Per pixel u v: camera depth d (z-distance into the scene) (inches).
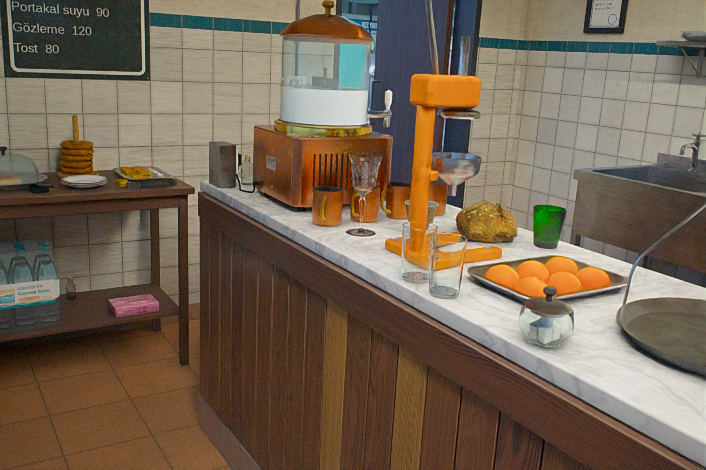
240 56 133.81
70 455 93.73
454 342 49.94
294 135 78.80
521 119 172.64
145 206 111.67
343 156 79.59
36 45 115.15
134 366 120.33
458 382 49.95
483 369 47.51
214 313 93.40
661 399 39.10
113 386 113.01
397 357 56.94
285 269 72.84
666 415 37.32
